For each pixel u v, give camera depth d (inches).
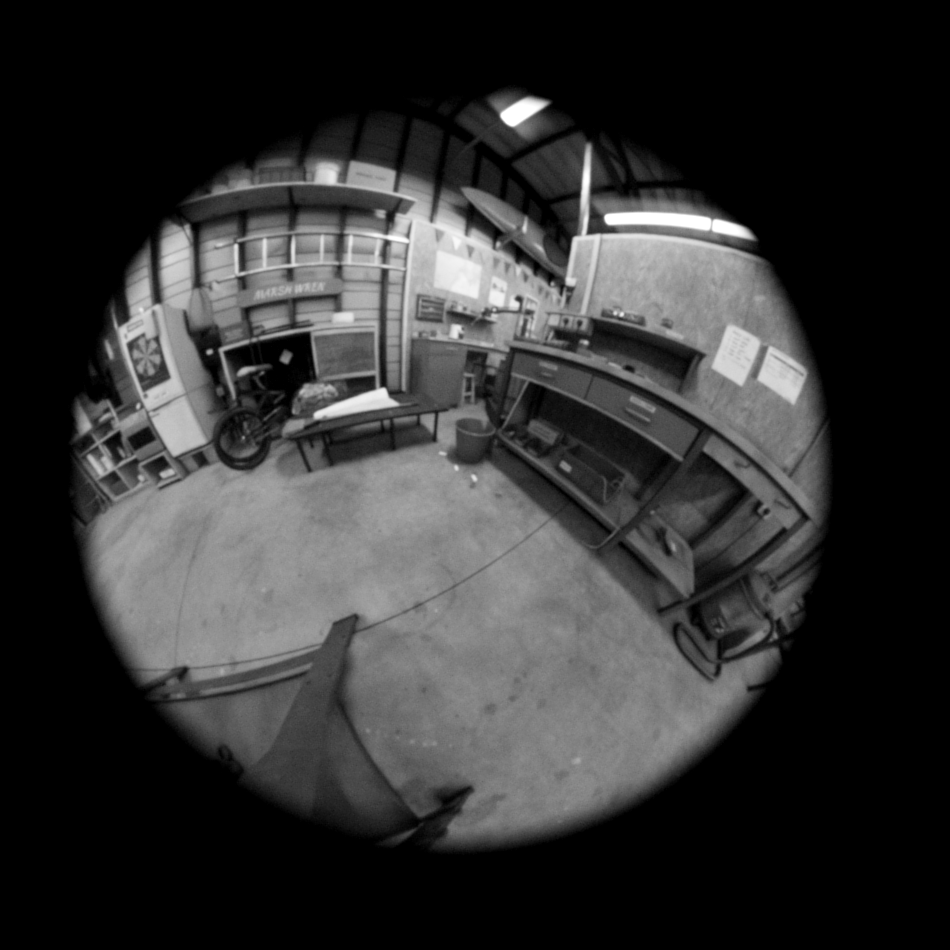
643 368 27.48
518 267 68.21
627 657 14.19
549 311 34.73
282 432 35.11
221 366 34.62
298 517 31.49
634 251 13.58
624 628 18.48
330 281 40.33
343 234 28.71
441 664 16.91
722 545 15.05
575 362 27.64
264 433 44.63
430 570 28.35
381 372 81.11
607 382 23.91
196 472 32.06
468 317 80.12
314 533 29.64
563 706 10.90
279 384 53.37
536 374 36.19
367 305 57.06
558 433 48.25
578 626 20.57
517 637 20.19
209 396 32.19
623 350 30.01
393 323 68.33
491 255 58.35
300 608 18.66
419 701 12.56
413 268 51.79
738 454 7.51
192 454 30.34
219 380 36.64
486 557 31.30
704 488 20.11
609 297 26.03
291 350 48.88
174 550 13.16
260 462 41.95
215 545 19.72
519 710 11.53
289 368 52.50
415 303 63.78
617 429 38.82
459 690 14.15
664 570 19.17
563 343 30.35
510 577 28.34
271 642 13.01
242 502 30.06
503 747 7.47
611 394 24.04
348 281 46.00
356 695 11.65
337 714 6.35
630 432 35.74
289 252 24.31
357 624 19.45
